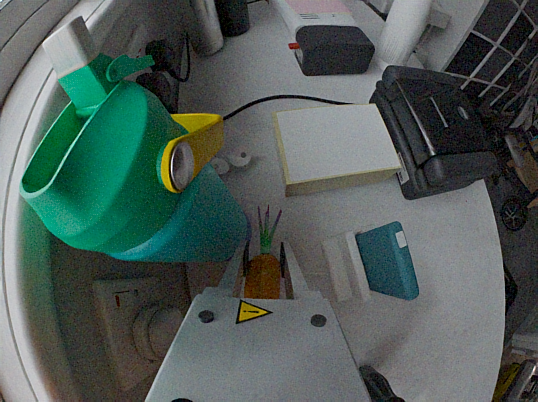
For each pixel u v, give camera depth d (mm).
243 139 305
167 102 219
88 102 54
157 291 180
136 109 54
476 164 181
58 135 51
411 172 237
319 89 328
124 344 109
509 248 885
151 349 123
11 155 55
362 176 246
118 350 100
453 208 265
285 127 254
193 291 251
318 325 68
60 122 50
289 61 350
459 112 200
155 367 131
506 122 1184
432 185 204
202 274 257
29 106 65
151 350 123
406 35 239
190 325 65
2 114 76
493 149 935
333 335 64
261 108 320
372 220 267
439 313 225
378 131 249
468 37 527
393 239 145
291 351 57
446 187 218
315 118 256
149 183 57
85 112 57
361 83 332
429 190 216
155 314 140
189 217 84
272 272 171
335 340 61
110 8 99
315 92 326
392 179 281
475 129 195
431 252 250
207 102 328
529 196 659
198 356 52
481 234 250
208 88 337
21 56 90
